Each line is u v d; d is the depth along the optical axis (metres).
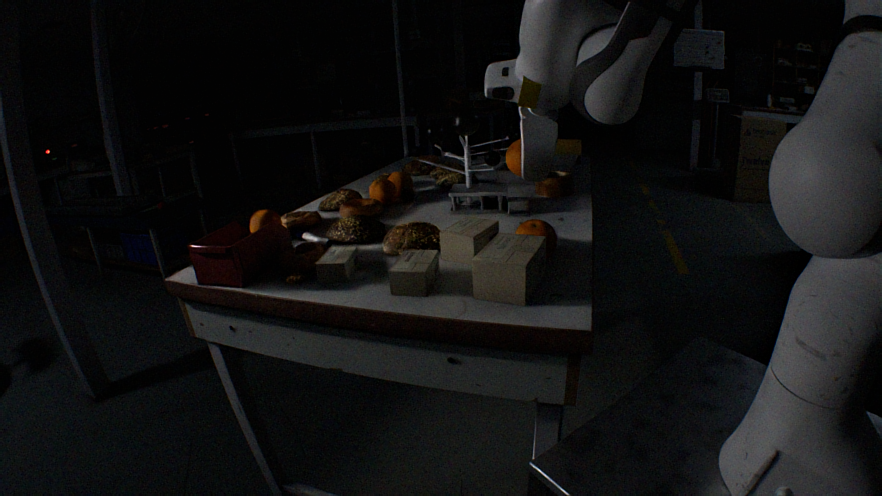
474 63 8.578
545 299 0.574
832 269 0.295
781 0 4.216
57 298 1.230
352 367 0.640
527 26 0.503
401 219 0.948
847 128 0.192
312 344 0.648
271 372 1.638
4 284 2.586
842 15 4.125
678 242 2.681
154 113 5.751
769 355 1.483
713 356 0.578
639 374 1.502
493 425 1.333
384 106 4.169
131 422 1.299
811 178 0.211
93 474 1.028
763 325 1.686
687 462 0.408
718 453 0.410
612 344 1.702
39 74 4.036
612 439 0.459
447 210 0.992
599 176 4.576
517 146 0.719
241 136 4.752
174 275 0.718
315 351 0.652
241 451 1.225
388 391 1.522
